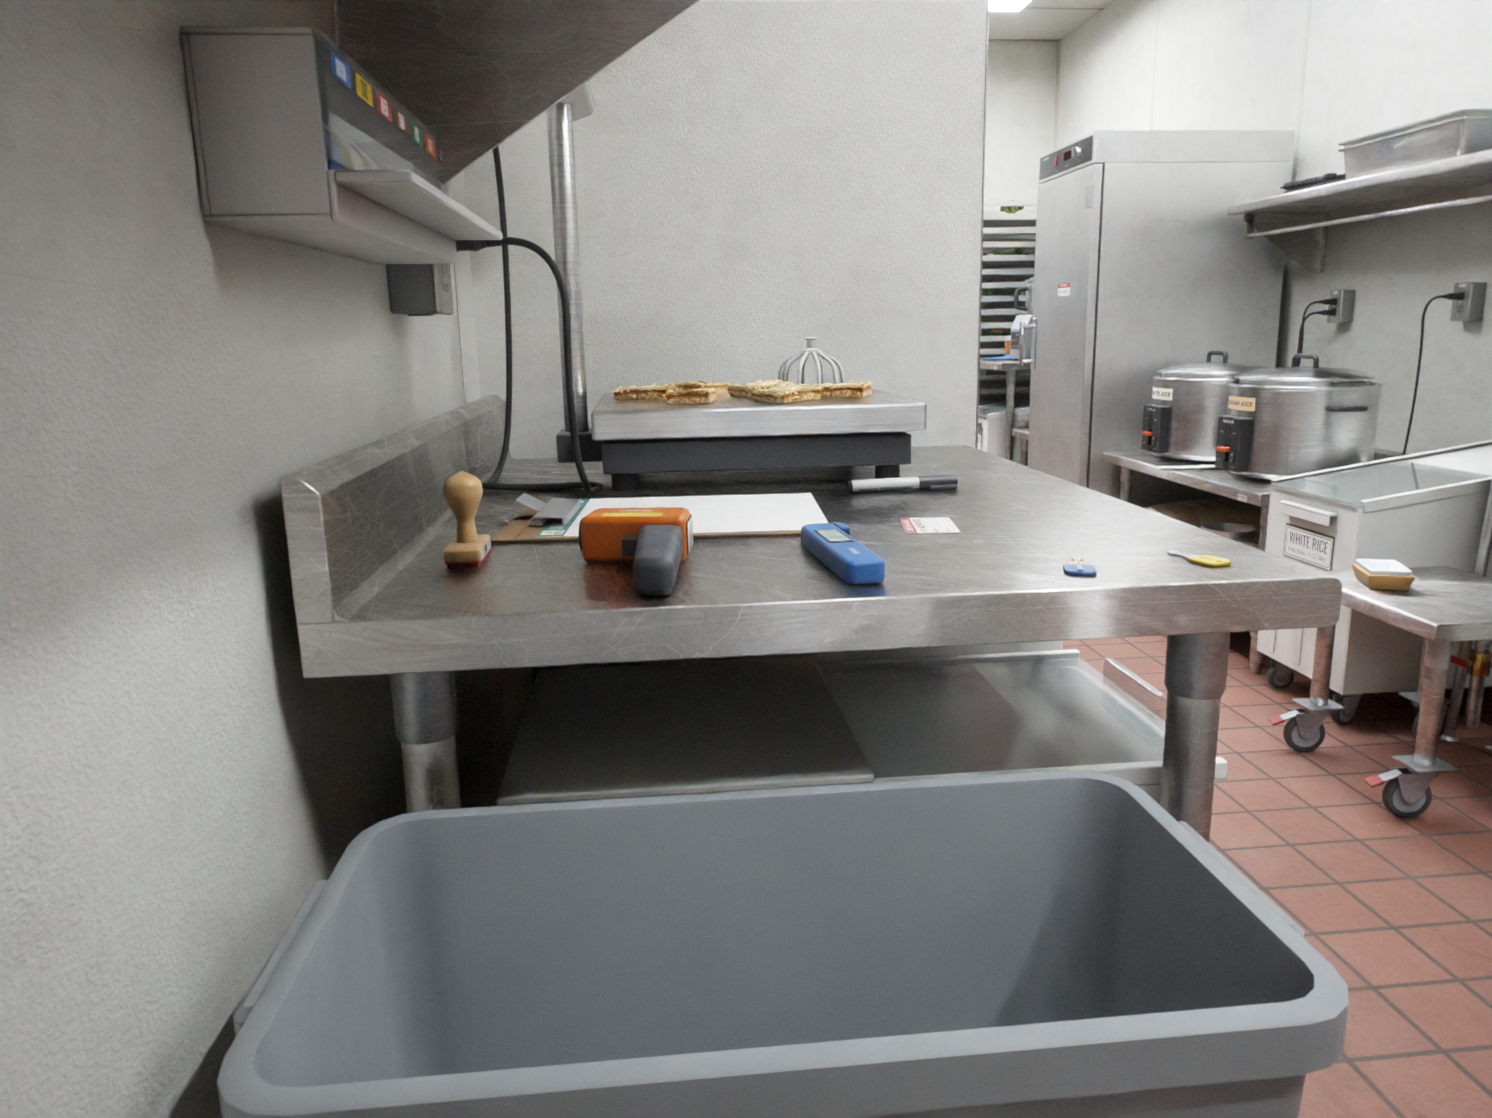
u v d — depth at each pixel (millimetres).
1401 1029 1577
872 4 1536
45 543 447
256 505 684
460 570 840
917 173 1594
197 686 587
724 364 1624
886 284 1624
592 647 718
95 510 488
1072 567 795
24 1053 418
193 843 574
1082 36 5818
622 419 1201
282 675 719
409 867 691
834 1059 455
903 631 738
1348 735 2690
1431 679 2164
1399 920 1861
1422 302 3345
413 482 941
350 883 614
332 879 615
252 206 619
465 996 714
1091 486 4069
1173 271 3924
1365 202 3492
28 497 436
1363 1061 1511
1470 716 2563
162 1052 530
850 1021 747
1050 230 4245
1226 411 3542
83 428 480
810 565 833
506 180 1536
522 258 1561
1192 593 755
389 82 936
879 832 724
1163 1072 472
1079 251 3969
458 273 1454
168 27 584
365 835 668
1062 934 753
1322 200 3408
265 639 691
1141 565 811
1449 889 1959
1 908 408
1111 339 3955
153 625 539
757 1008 738
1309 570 784
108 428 502
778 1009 740
